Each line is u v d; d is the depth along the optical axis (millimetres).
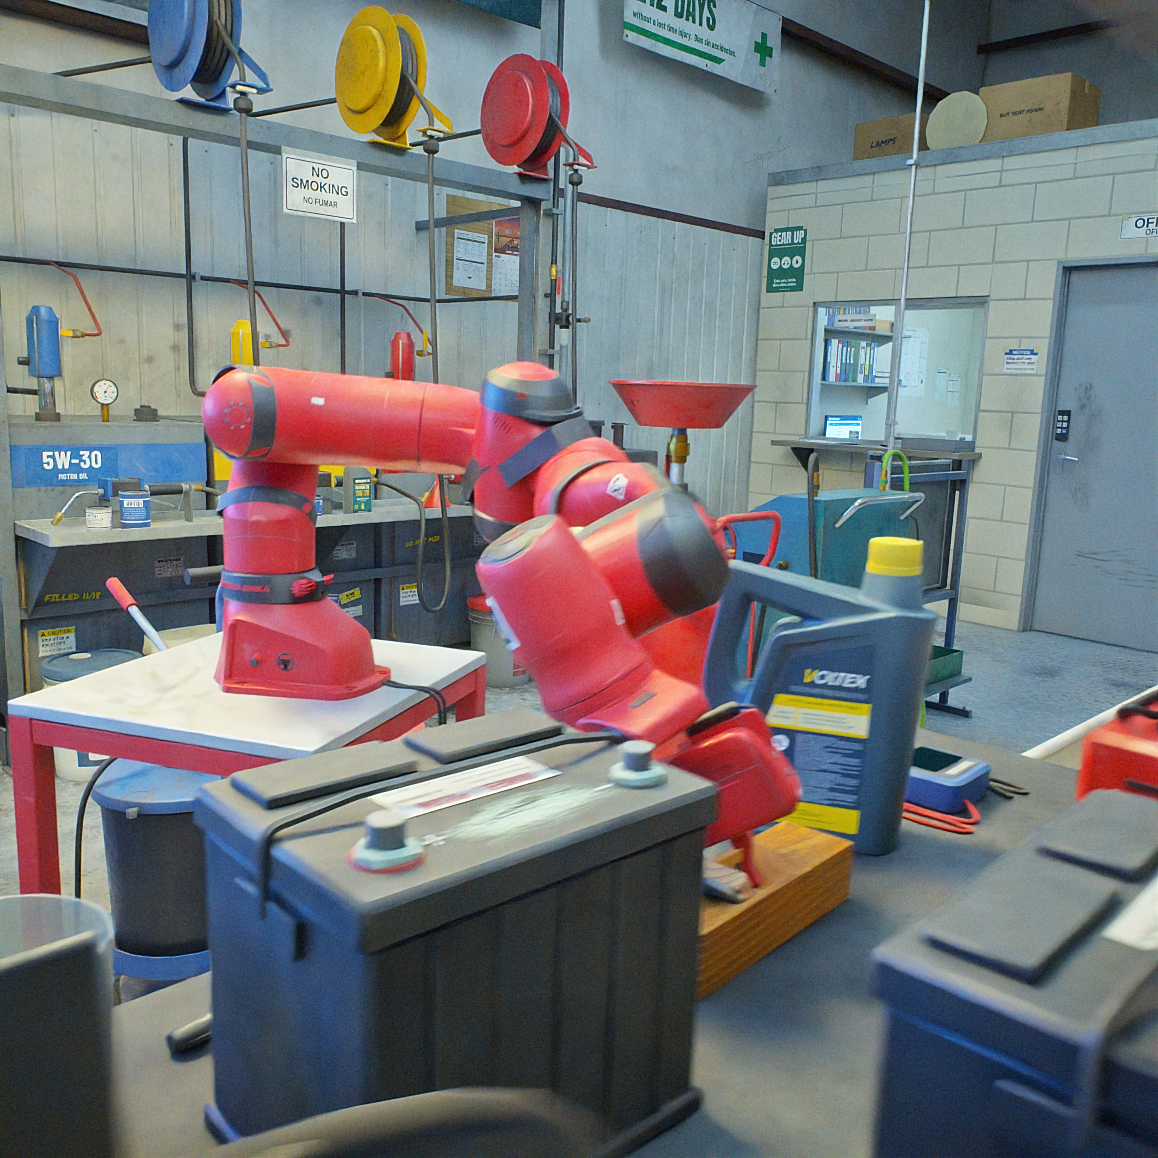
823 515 3274
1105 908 451
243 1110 561
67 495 3571
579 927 532
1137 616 5791
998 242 6035
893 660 941
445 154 5543
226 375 1196
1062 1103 377
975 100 6367
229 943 553
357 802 545
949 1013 400
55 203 4104
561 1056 535
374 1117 113
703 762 779
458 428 1259
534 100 4394
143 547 3778
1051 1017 376
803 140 7635
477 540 4852
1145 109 8427
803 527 3330
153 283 4408
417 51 3950
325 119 5036
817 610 962
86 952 139
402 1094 470
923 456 6172
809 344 6993
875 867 952
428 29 5346
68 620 3634
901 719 953
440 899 463
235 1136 568
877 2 8018
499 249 5640
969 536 6333
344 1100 473
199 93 3665
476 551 4858
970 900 446
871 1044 691
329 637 1282
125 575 3748
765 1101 632
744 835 791
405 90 3958
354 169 3961
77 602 3595
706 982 735
